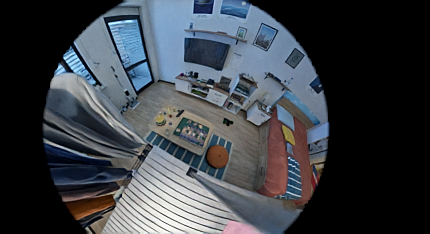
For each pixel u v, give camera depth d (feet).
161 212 1.048
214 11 1.645
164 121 3.479
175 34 3.507
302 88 1.935
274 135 3.524
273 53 1.968
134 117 5.592
